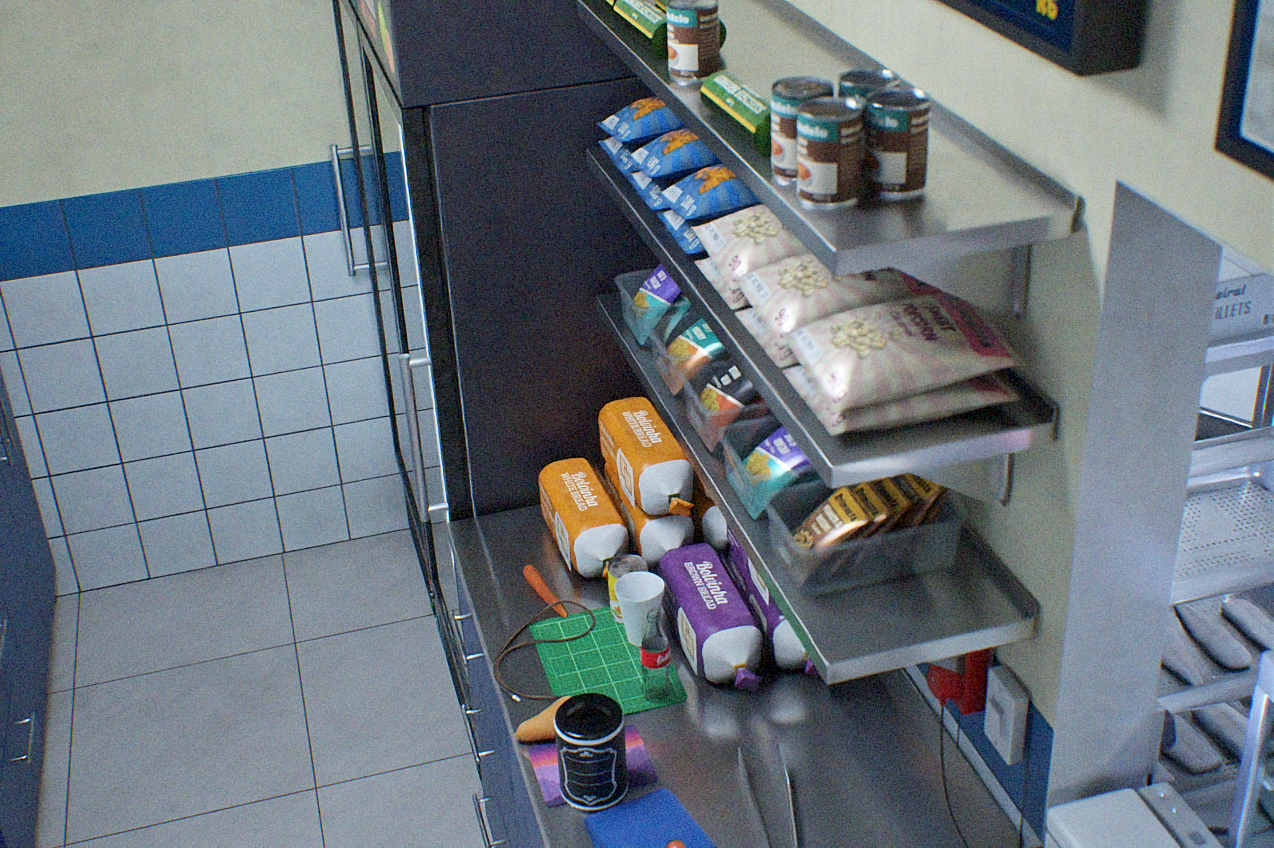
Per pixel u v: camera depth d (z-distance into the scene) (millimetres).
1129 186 1662
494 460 3145
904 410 1891
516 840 2933
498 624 2850
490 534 3111
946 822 2357
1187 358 1829
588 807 2411
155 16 3889
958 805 2387
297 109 4092
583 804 2411
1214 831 2310
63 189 4021
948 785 2426
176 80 3974
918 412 1896
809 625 2058
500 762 2979
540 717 2552
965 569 2150
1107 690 2052
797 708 2603
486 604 2906
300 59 4035
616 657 2743
